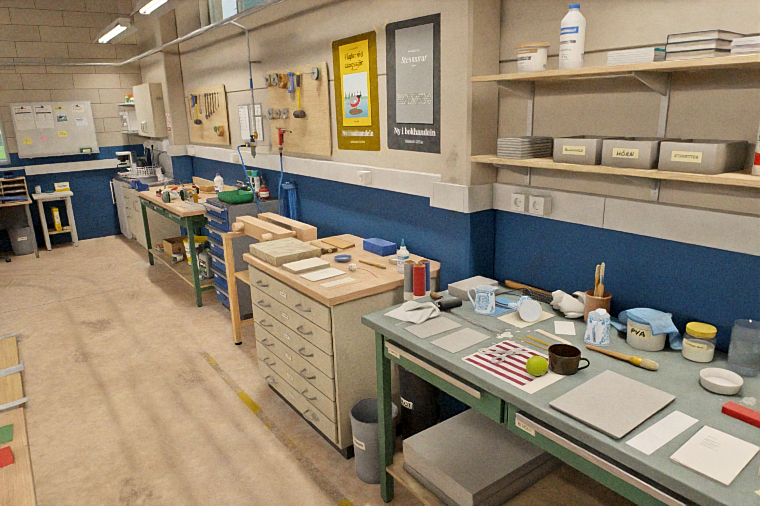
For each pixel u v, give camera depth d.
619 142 1.757
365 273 2.706
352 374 2.557
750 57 1.391
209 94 5.298
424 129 2.882
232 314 3.965
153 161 7.902
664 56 1.669
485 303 2.120
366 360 2.591
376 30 3.061
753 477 1.164
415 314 2.128
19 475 1.370
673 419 1.390
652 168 1.706
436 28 2.669
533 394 1.536
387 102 3.101
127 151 7.724
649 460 1.235
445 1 2.320
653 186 1.894
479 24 2.260
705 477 1.171
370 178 3.264
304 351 2.716
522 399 1.514
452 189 2.461
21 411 1.672
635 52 1.656
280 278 2.760
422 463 2.170
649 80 1.739
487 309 2.124
